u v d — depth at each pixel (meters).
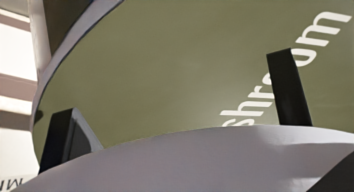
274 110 0.125
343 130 0.148
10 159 0.211
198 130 0.062
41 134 0.102
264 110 0.123
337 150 0.057
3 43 0.199
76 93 0.095
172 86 0.103
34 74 0.199
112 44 0.088
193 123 0.117
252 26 0.097
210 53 0.099
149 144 0.061
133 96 0.102
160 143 0.060
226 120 0.121
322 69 0.117
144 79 0.099
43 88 0.092
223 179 0.053
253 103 0.119
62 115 0.094
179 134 0.062
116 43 0.088
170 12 0.087
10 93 0.185
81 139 0.094
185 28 0.091
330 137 0.059
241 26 0.096
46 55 0.101
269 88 0.116
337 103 0.133
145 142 0.062
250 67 0.107
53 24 0.099
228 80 0.108
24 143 0.209
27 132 0.207
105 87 0.097
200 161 0.056
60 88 0.093
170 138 0.061
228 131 0.060
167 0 0.084
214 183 0.053
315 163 0.055
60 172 0.063
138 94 0.102
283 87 0.080
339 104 0.134
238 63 0.105
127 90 0.100
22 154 0.212
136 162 0.058
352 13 0.104
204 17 0.090
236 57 0.103
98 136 0.109
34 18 0.112
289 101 0.078
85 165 0.061
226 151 0.056
